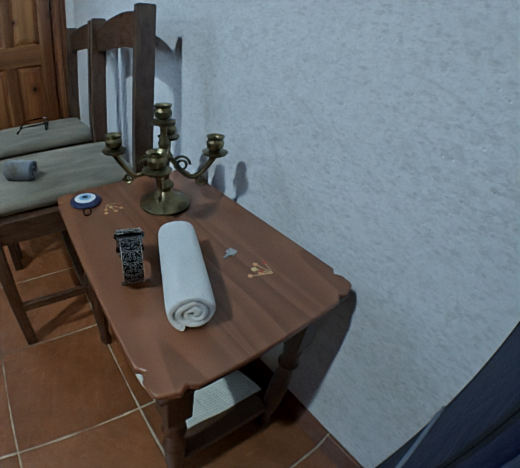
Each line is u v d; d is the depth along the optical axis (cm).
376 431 45.6
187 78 79.4
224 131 71.1
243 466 58.0
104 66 106.0
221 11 61.0
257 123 60.9
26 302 83.7
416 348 38.0
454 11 25.2
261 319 39.0
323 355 56.7
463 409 19.0
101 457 60.1
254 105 60.3
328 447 56.8
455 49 26.6
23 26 164.9
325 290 43.0
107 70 135.3
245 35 57.0
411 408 38.8
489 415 13.1
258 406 60.4
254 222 60.3
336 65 41.9
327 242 51.5
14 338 90.5
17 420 66.3
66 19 170.9
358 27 36.9
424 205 34.8
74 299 107.9
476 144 27.3
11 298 79.2
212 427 56.6
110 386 78.0
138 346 35.6
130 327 38.2
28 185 80.4
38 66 180.6
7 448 59.1
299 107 50.5
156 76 94.6
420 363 37.4
